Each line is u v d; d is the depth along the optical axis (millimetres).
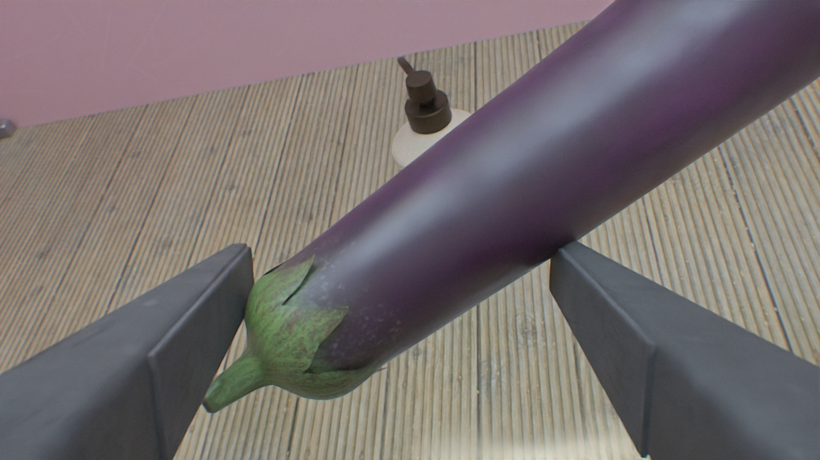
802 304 481
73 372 91
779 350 96
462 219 146
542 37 764
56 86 866
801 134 582
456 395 500
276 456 503
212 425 535
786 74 160
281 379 147
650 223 559
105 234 725
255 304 146
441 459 471
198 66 834
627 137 153
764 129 595
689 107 155
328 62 822
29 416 79
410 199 148
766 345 97
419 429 490
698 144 161
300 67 829
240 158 754
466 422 484
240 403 542
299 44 805
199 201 722
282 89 824
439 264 145
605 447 449
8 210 799
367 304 143
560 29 766
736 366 90
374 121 739
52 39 815
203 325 124
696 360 93
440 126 478
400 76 782
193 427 538
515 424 474
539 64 166
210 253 665
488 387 498
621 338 114
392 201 150
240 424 529
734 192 559
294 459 498
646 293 122
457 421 486
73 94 875
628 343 110
